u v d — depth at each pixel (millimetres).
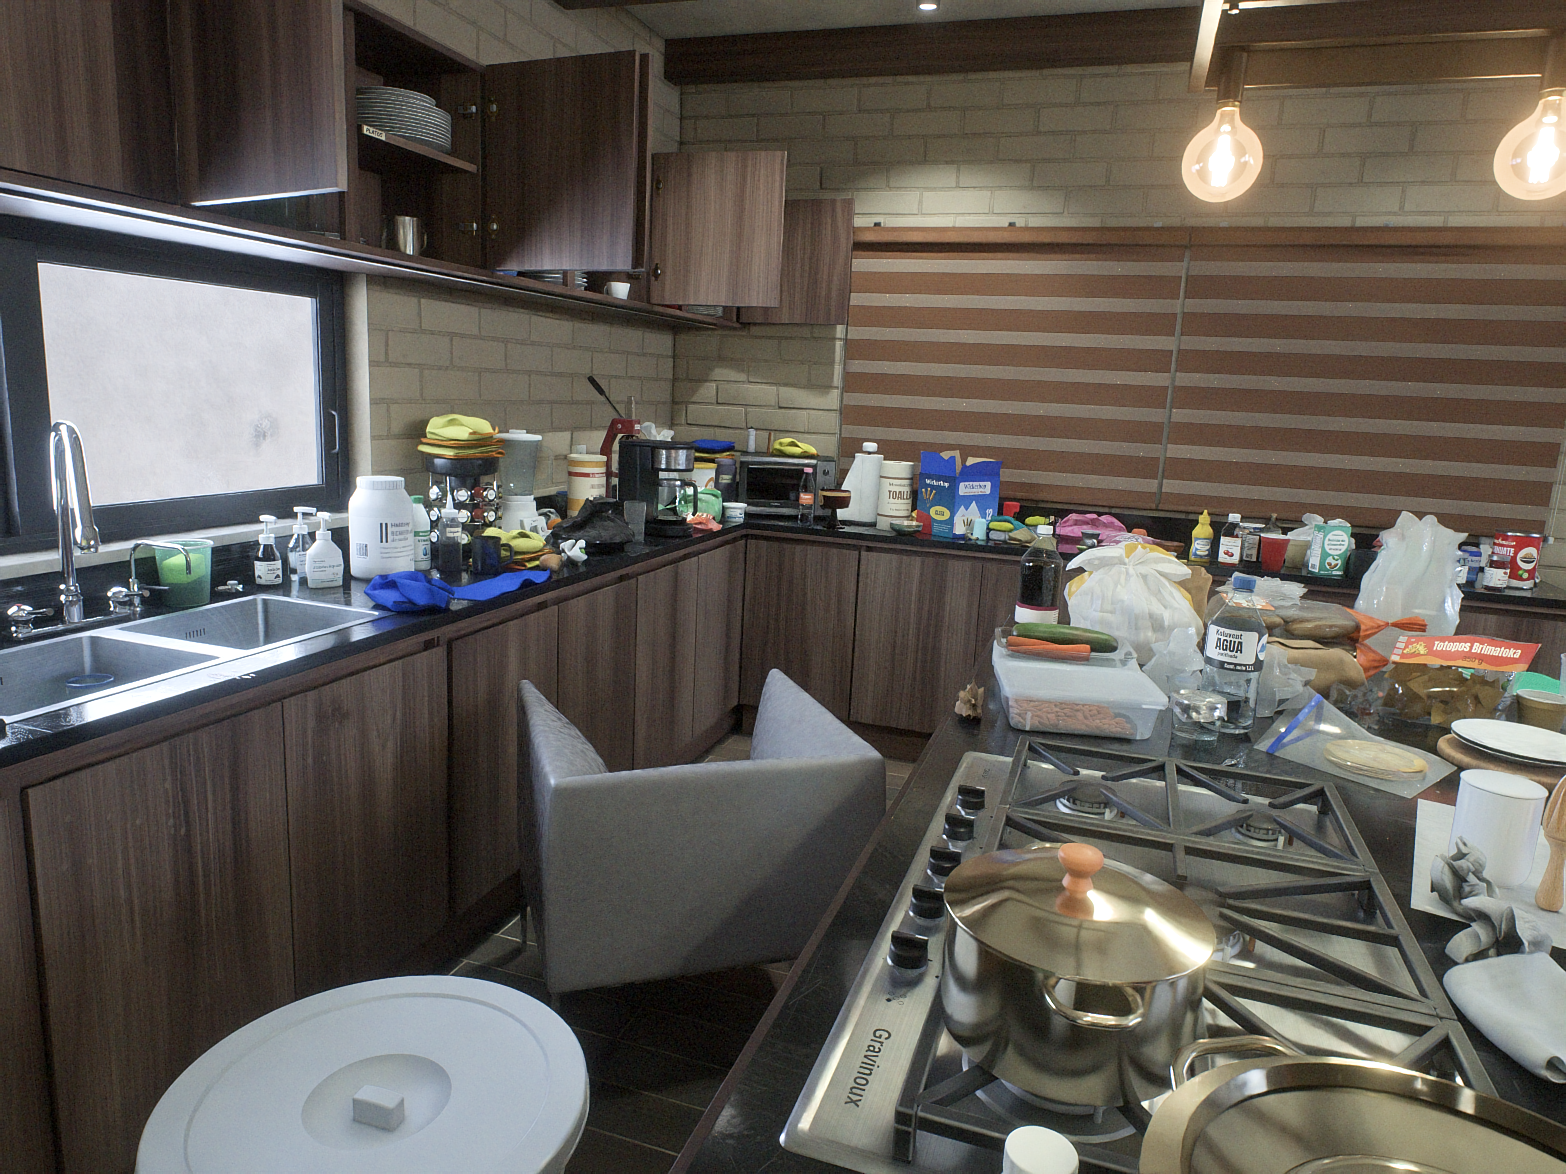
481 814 2543
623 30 4019
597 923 1952
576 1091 1335
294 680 1905
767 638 4180
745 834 2020
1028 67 3984
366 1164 1208
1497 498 3761
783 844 2051
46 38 1619
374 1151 1230
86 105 1691
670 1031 2335
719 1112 813
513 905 2850
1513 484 3738
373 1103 1305
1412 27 3500
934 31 3997
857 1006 907
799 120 4407
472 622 2419
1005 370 4250
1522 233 3582
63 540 1991
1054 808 1364
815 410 4599
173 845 1690
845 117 4342
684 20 4119
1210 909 1055
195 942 1754
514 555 2919
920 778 1467
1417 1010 873
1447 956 1033
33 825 1461
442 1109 1318
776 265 3550
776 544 4099
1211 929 776
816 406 4590
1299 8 3597
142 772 1620
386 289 2923
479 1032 1457
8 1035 1460
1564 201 3594
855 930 1045
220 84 1755
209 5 1742
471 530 3066
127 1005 1640
